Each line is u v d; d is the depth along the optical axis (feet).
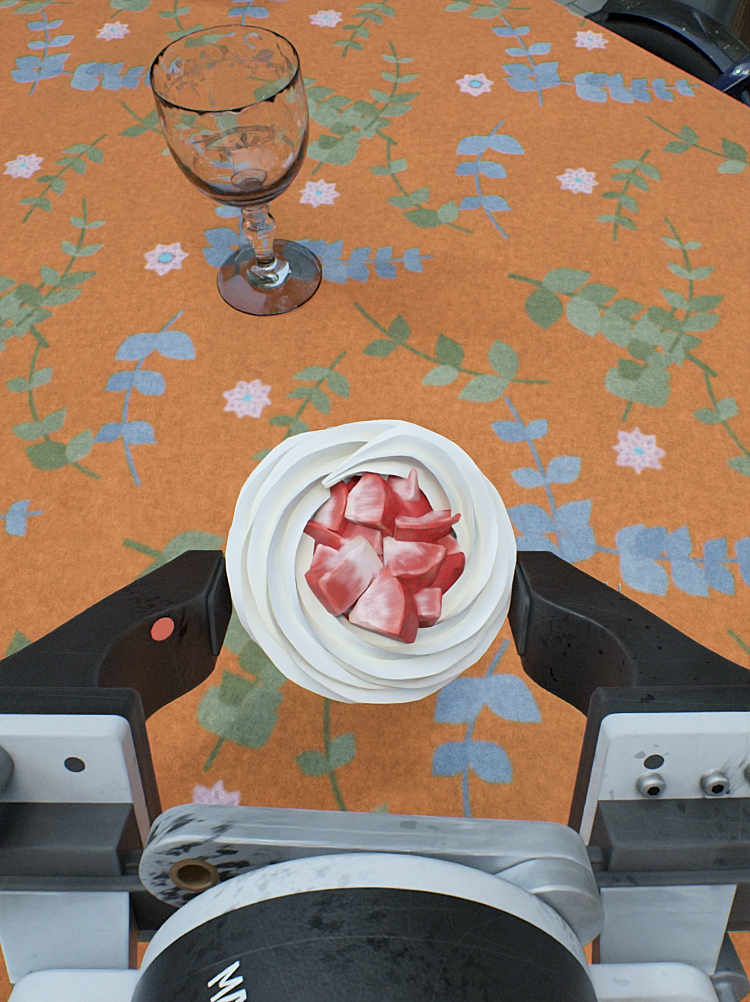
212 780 1.091
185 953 0.243
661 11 3.152
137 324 1.522
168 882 0.283
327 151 1.779
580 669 0.495
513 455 1.355
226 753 1.110
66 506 1.318
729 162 1.742
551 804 1.068
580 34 2.009
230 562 0.525
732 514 1.290
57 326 1.523
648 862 0.332
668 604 1.212
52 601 1.231
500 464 1.346
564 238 1.623
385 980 0.215
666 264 1.582
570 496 1.312
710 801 0.349
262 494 0.527
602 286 1.553
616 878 0.332
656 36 3.221
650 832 0.333
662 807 0.346
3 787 0.322
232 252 1.618
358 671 0.509
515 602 0.553
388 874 0.247
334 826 0.283
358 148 1.782
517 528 1.284
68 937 0.303
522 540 1.272
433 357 1.467
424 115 1.841
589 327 1.499
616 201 1.679
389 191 1.705
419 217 1.662
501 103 1.861
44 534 1.292
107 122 1.851
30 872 0.326
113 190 1.725
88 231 1.659
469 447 1.365
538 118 1.829
